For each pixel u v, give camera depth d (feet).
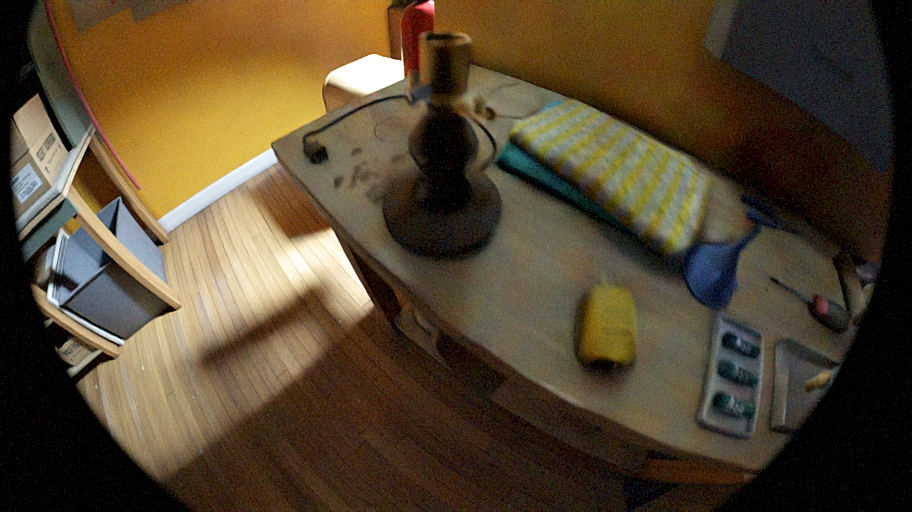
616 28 1.246
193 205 3.860
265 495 0.930
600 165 0.875
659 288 0.635
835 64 0.313
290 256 3.628
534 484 1.416
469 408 2.213
